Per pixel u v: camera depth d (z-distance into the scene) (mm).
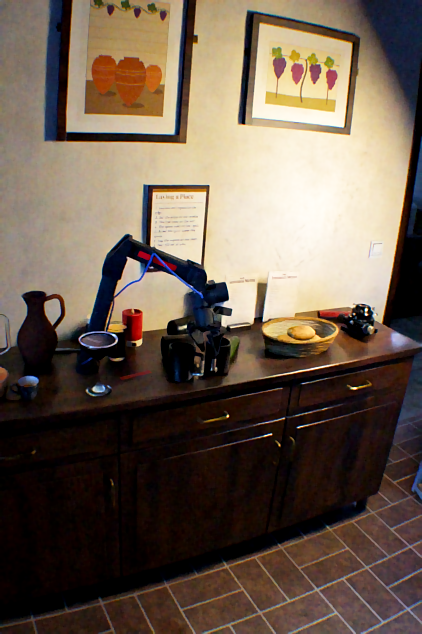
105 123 1704
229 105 1882
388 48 2090
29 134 1616
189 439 1729
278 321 2052
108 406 1526
